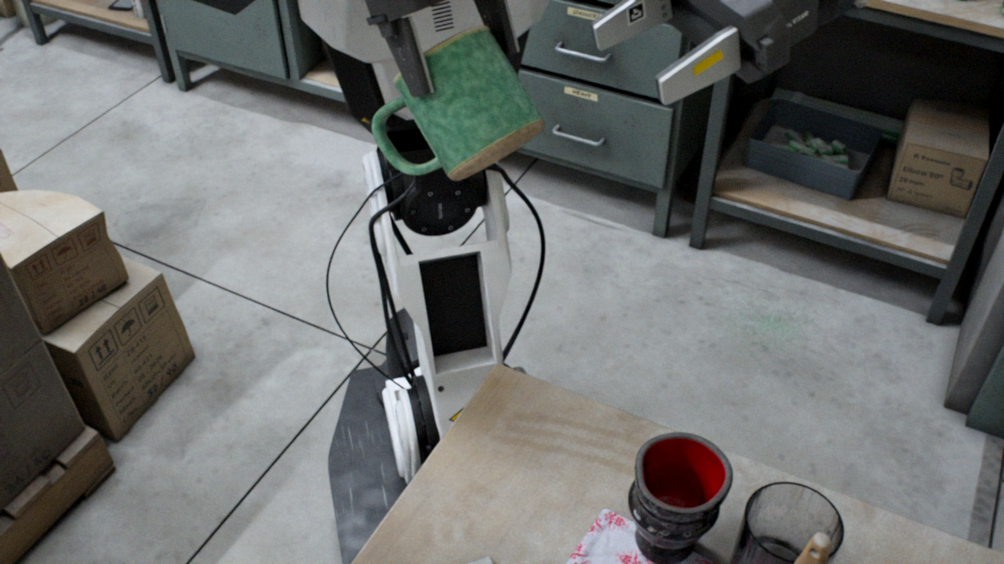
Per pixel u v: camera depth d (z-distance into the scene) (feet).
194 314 7.604
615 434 3.115
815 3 1.907
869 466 6.388
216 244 8.275
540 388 3.272
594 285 7.822
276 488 6.318
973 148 7.136
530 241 8.259
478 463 3.032
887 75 8.323
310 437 6.648
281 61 9.136
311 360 7.211
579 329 7.438
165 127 9.738
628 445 3.080
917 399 6.836
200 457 6.513
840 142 8.233
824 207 7.585
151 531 6.053
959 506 6.118
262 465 6.462
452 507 2.905
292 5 8.792
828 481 6.303
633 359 7.188
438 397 4.083
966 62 7.892
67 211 6.057
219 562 5.884
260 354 7.262
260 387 7.006
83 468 6.130
